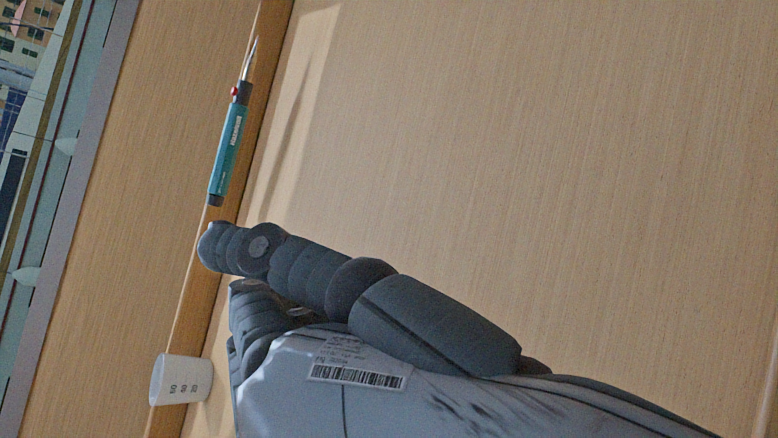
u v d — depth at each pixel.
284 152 0.532
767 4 0.164
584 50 0.224
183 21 0.714
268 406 0.079
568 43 0.233
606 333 0.184
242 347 0.095
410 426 0.067
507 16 0.275
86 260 0.670
